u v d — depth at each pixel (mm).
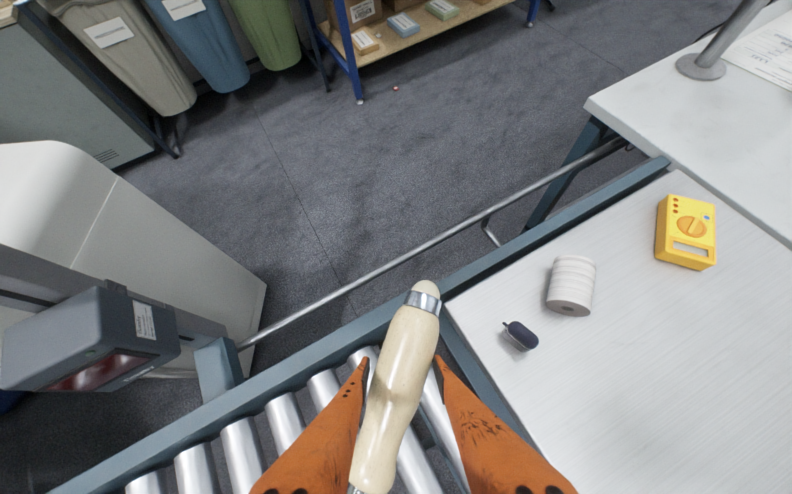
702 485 380
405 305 197
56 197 550
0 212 501
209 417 439
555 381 448
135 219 699
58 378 314
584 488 390
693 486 380
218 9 1425
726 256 505
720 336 453
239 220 1539
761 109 637
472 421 116
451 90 1822
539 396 441
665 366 442
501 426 111
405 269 1326
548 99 1707
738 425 403
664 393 428
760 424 401
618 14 1996
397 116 1767
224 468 1055
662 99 677
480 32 2058
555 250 540
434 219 1426
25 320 320
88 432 1153
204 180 1690
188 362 846
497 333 486
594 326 477
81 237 587
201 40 1457
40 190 535
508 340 464
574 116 1630
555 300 455
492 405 544
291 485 85
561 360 459
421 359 179
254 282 1202
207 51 1504
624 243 533
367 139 1707
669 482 384
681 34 1844
